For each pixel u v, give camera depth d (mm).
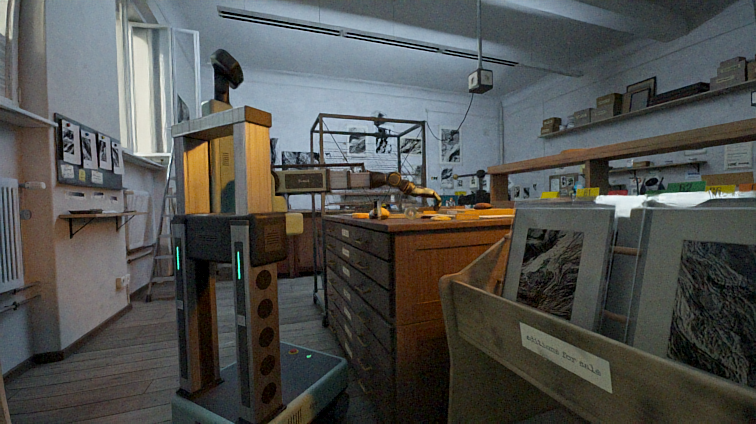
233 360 1906
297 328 2406
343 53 5830
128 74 3343
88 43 2369
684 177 4924
